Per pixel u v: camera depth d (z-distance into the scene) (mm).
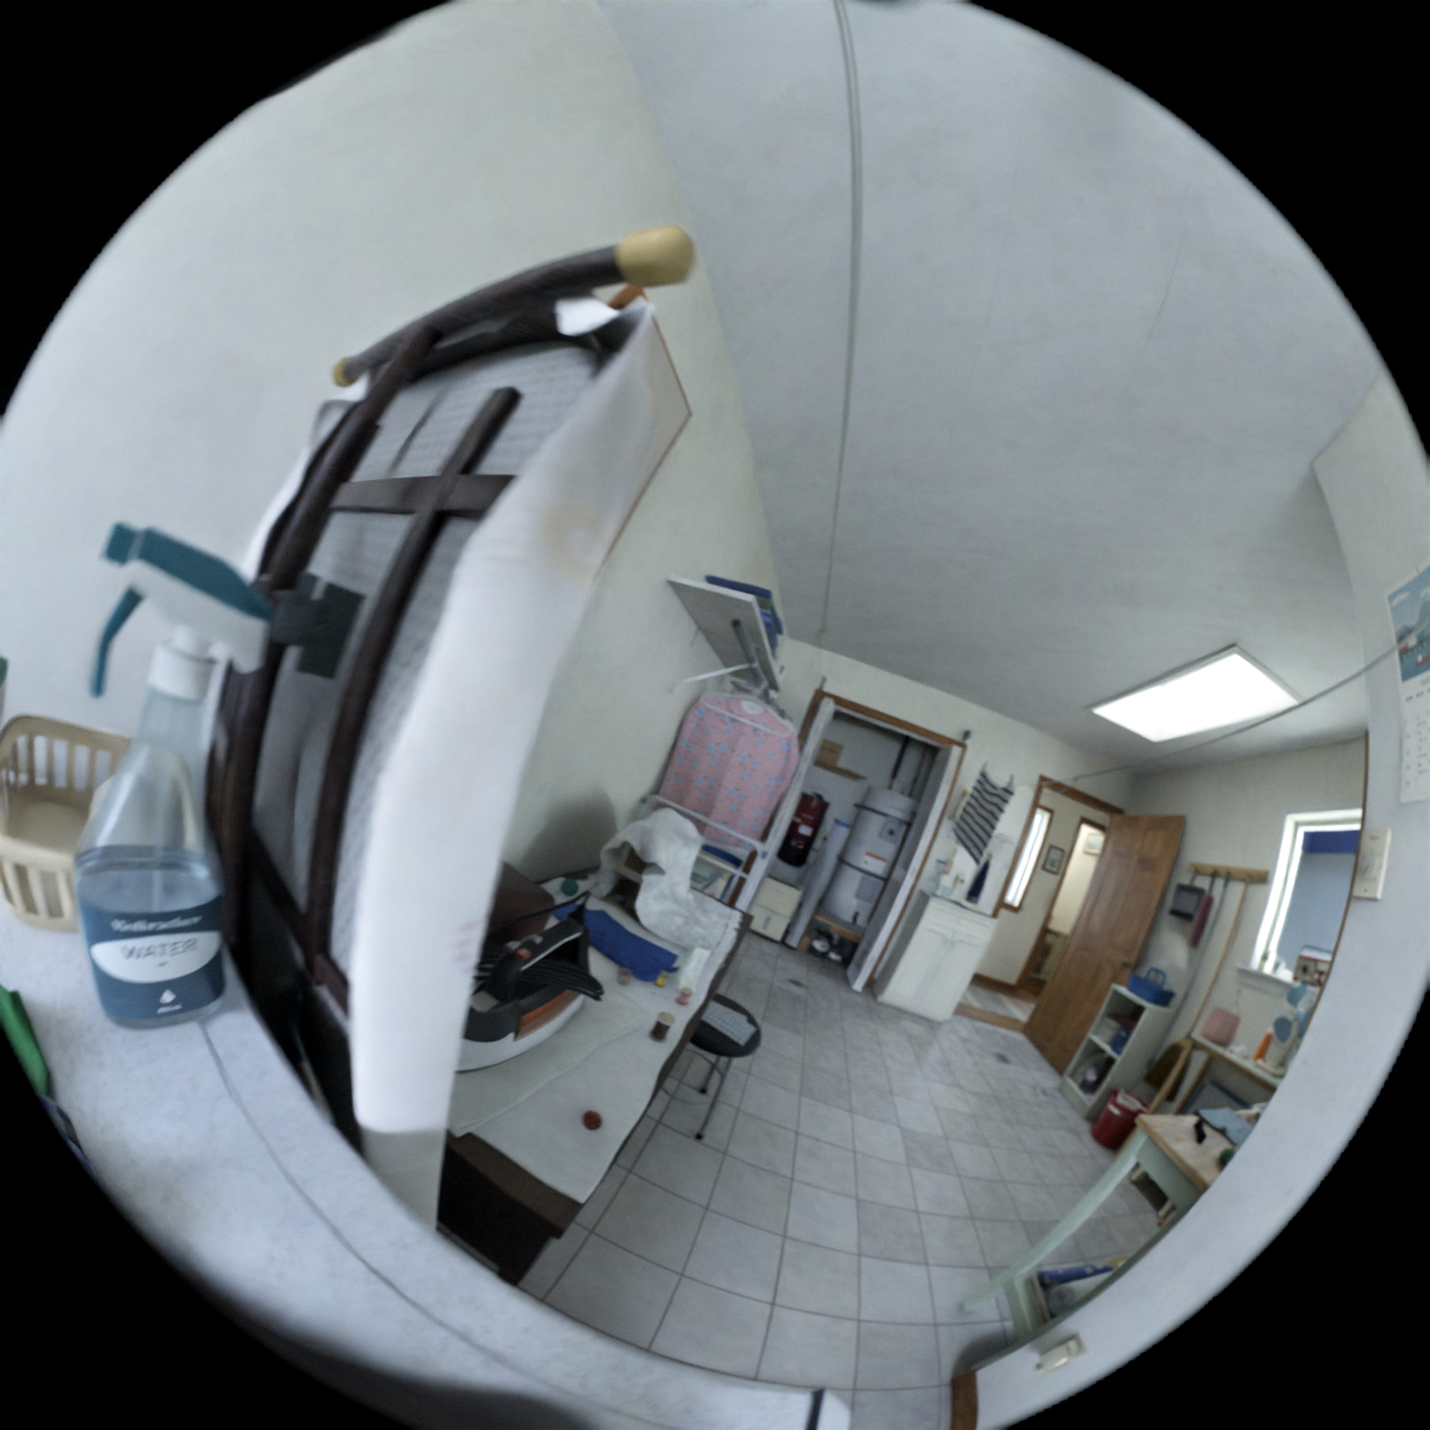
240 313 130
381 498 211
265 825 231
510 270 385
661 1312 334
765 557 2125
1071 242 281
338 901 189
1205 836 1492
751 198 492
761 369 1046
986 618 1831
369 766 188
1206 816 1534
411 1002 135
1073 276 352
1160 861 1747
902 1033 2095
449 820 141
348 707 182
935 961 2401
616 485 172
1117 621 1267
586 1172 281
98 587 121
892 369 861
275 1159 61
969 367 735
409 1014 135
